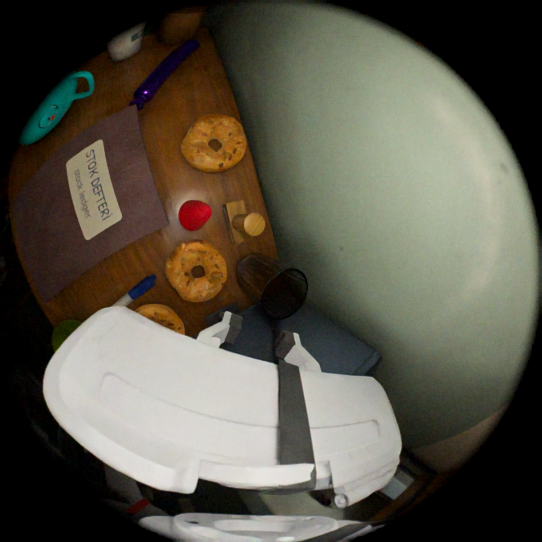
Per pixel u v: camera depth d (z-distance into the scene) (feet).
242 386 0.213
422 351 0.328
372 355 0.484
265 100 0.420
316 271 0.712
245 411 0.177
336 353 0.548
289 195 0.635
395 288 0.383
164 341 0.223
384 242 0.367
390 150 0.230
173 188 0.581
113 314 0.206
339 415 0.202
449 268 0.216
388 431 0.164
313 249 0.665
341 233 0.495
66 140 0.198
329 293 0.692
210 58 0.331
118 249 0.489
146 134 0.428
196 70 0.353
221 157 0.549
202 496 1.528
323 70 0.192
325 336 0.633
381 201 0.322
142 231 0.519
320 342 0.616
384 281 0.413
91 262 0.438
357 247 0.460
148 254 0.619
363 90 0.172
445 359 0.244
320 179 0.459
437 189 0.181
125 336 0.191
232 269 0.836
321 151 0.394
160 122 0.432
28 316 1.184
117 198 0.428
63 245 0.342
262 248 0.877
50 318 0.376
